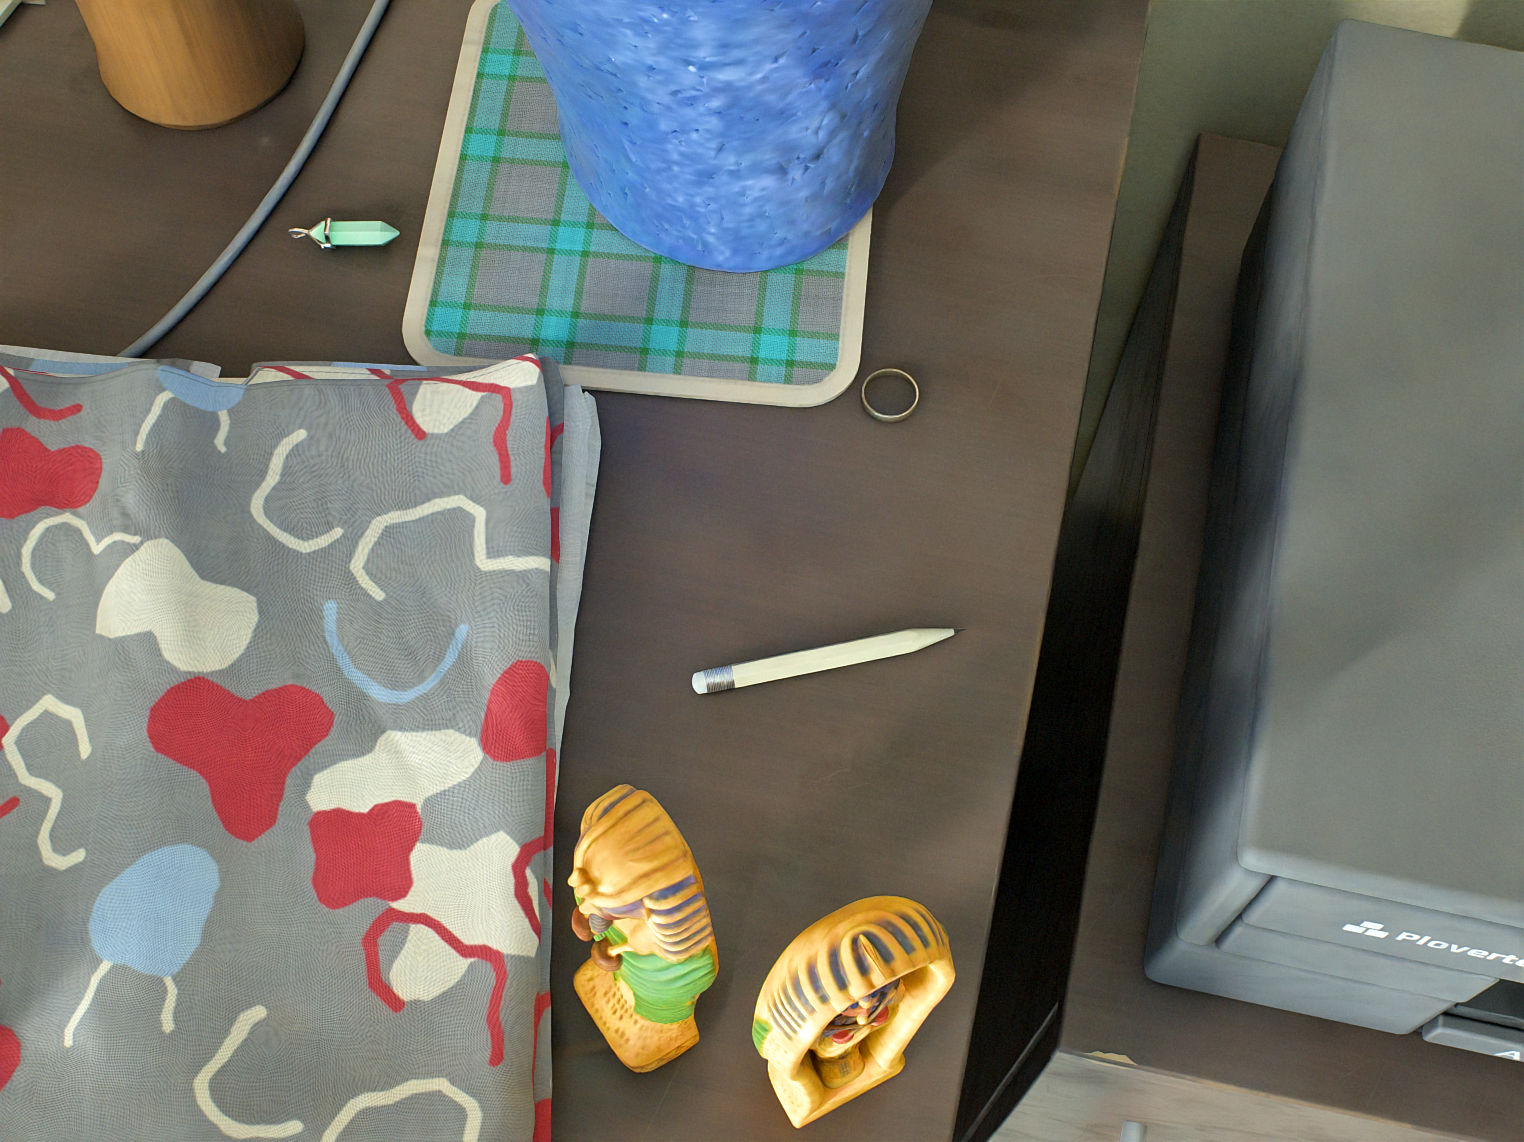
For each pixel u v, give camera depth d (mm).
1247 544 643
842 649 591
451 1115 503
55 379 612
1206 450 780
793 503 621
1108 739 725
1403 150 649
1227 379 776
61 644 572
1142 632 744
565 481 612
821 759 583
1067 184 678
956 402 638
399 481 603
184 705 551
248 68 671
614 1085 539
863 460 628
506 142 681
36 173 677
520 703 566
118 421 599
